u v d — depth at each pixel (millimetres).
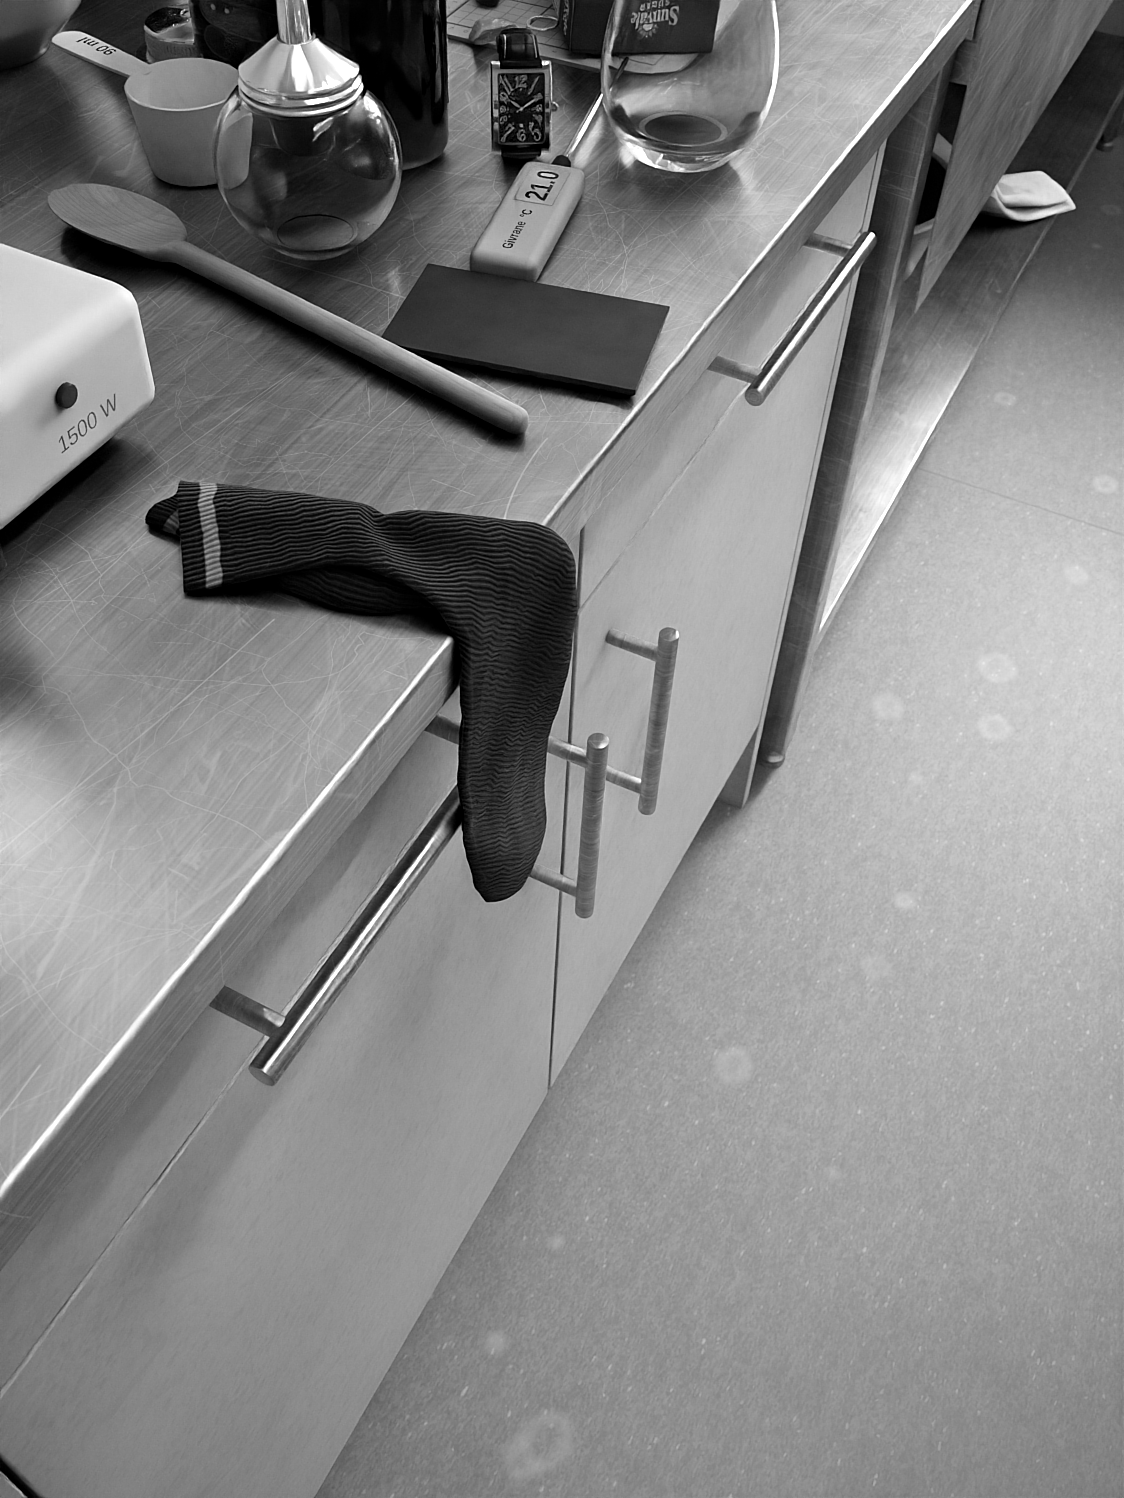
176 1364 659
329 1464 1003
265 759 489
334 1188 777
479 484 591
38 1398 540
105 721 498
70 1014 421
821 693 1745
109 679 511
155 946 438
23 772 482
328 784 483
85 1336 558
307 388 632
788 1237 1290
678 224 736
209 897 450
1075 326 2307
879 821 1615
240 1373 749
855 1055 1416
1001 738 1704
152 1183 563
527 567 556
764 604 1283
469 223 730
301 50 636
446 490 588
